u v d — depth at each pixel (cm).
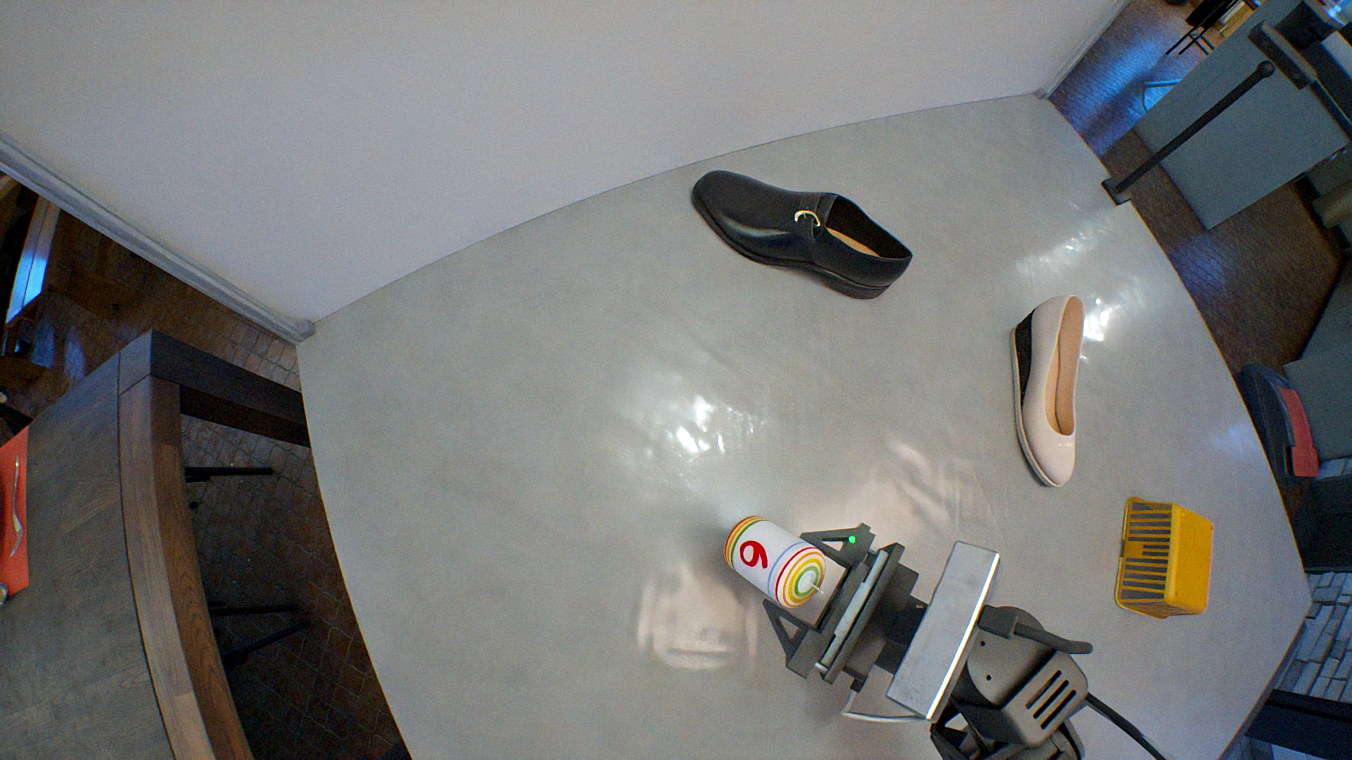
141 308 134.3
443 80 33.8
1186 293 58.8
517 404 51.2
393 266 52.8
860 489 49.1
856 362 53.1
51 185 18.4
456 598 45.4
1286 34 88.3
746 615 45.5
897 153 62.8
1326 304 149.7
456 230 52.9
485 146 43.2
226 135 26.7
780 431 50.8
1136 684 41.3
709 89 48.2
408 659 43.3
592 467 49.5
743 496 48.9
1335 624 66.6
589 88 41.9
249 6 19.8
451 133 39.6
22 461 42.0
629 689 43.3
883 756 40.9
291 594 108.9
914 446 50.5
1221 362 55.1
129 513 41.3
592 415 51.0
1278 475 76.0
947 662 16.9
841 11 41.8
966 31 49.4
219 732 36.5
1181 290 58.9
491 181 48.2
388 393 51.3
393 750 70.8
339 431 50.0
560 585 46.1
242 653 80.6
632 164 56.0
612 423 50.8
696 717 42.5
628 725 42.2
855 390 52.2
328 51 26.0
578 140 48.3
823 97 56.0
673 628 45.1
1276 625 41.6
